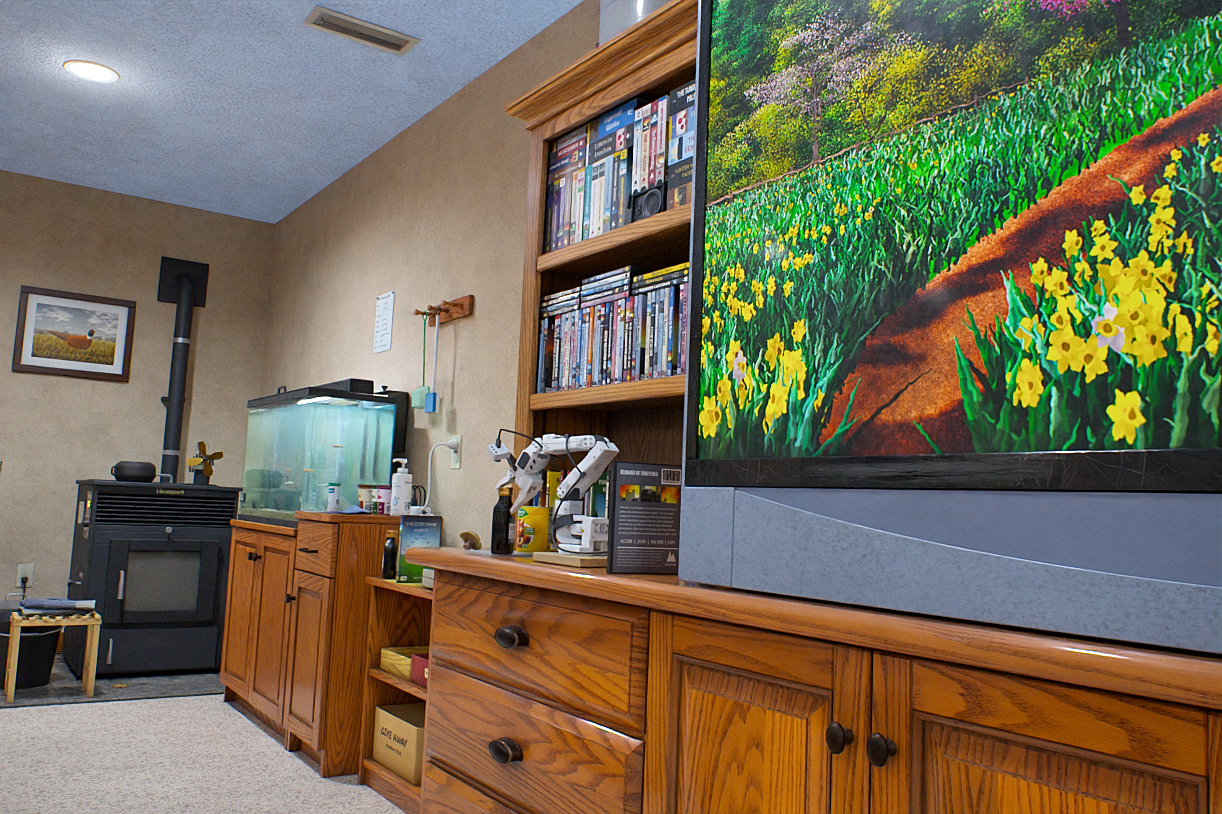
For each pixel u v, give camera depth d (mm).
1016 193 1067
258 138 4084
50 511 4655
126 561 4092
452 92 3539
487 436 3061
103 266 4864
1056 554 985
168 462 4850
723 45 1517
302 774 2858
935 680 1076
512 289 3024
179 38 3193
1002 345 1063
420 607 2926
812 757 1216
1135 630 909
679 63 1940
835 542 1222
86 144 4236
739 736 1318
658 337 1956
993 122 1100
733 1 1507
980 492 1064
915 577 1119
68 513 4699
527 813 1771
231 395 5189
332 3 2926
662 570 1648
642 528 1640
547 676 1726
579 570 1662
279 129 3972
